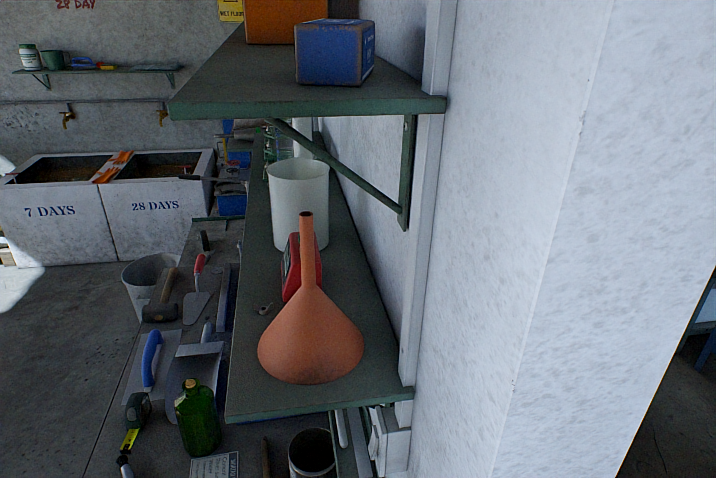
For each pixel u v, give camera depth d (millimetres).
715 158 236
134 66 3300
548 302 265
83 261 3290
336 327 554
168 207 3204
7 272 3186
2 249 3229
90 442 2001
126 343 2566
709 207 252
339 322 562
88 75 3377
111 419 1110
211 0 3283
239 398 514
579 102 212
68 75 3355
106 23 3240
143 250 3330
